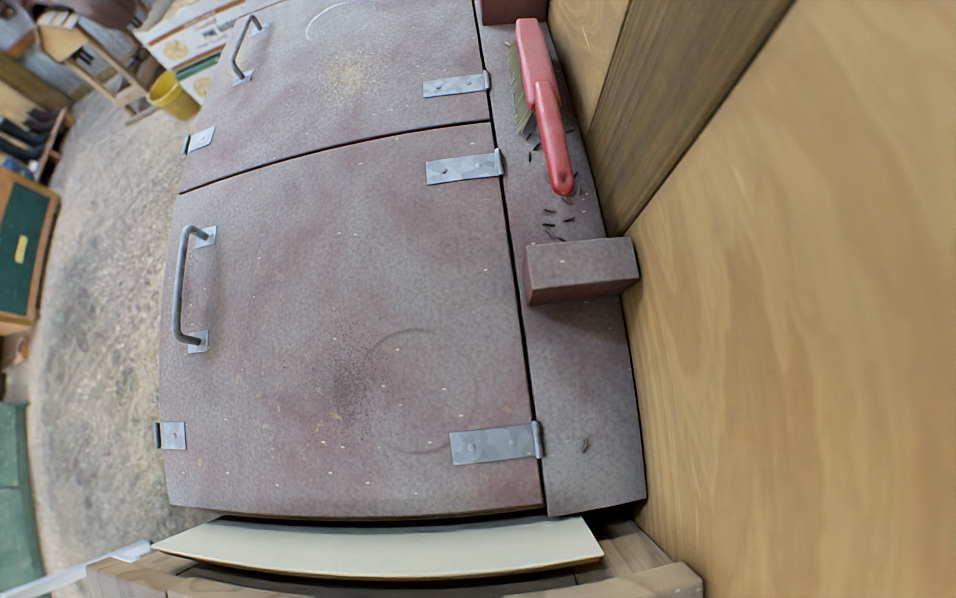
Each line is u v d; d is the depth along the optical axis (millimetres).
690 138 188
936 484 60
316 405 340
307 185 384
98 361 1122
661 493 293
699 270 208
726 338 187
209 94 424
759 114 126
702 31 143
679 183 212
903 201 70
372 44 428
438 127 401
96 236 1242
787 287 133
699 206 195
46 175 1362
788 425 137
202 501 317
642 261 295
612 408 339
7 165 1039
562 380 344
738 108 139
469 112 400
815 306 117
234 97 419
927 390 67
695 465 231
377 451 332
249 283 363
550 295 319
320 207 379
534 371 346
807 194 111
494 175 382
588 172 384
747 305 164
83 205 1285
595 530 359
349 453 331
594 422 337
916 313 71
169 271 368
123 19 883
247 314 357
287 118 405
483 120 400
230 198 384
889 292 81
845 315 102
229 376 344
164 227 1234
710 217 186
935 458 62
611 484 325
